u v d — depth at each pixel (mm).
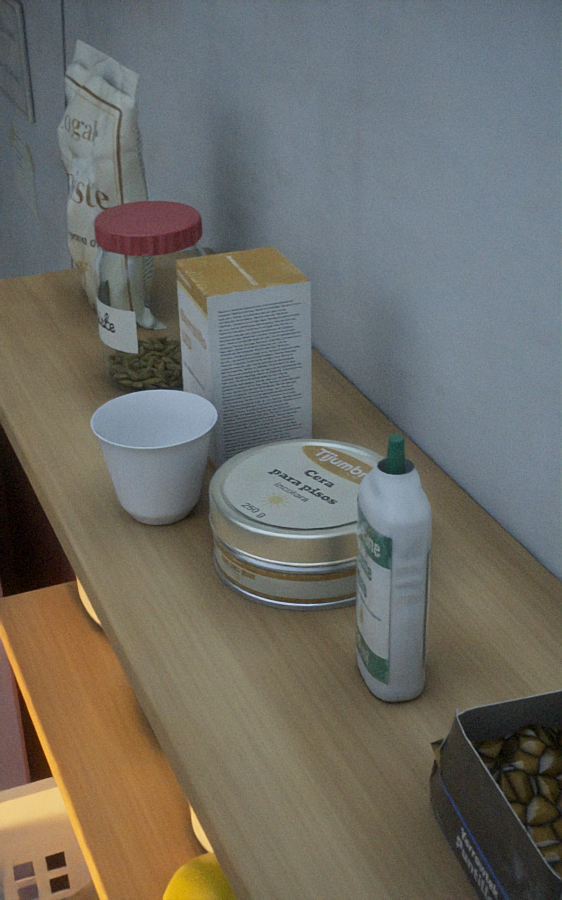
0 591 2143
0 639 2180
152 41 1183
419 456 819
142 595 695
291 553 663
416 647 600
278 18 905
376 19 770
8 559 2907
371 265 848
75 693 1109
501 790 529
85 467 815
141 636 665
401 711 611
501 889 487
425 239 770
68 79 993
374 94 793
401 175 782
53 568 2396
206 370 773
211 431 738
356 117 823
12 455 2590
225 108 1041
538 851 463
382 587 583
